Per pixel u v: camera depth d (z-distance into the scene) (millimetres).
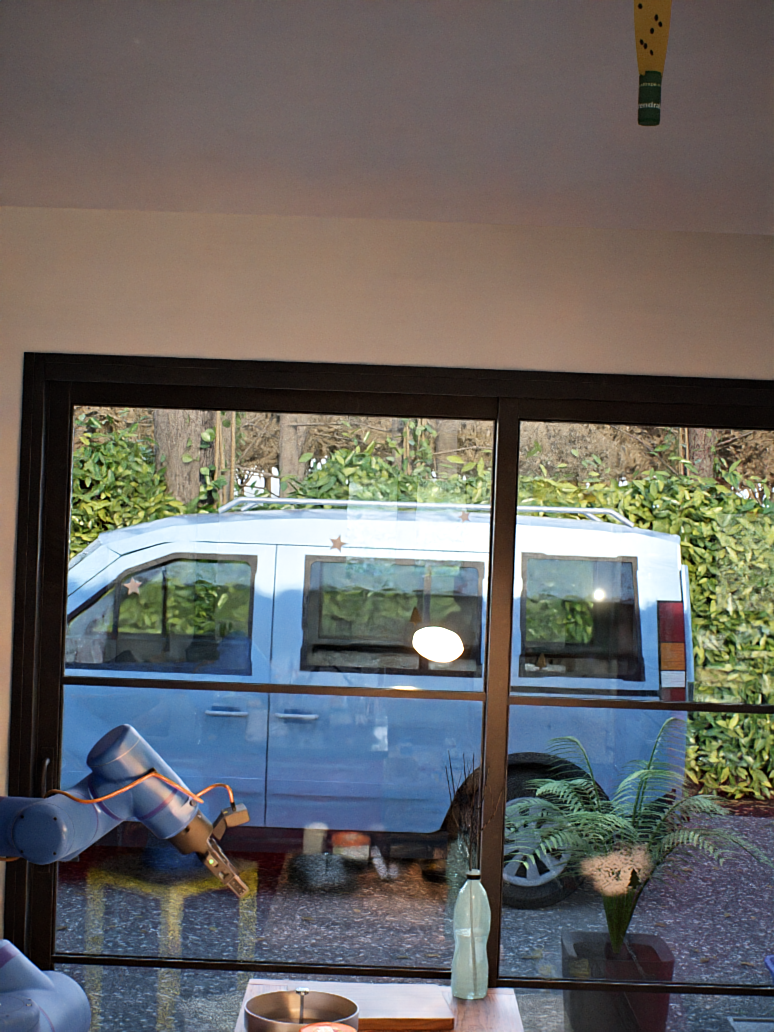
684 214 3797
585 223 3868
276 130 3470
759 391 3876
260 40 3114
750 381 3876
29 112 3429
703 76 3181
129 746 2851
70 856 2905
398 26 3047
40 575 3939
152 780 2862
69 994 2954
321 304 3891
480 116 3376
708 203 3735
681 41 3059
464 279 3890
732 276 3888
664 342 3889
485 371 3878
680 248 3888
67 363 3881
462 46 3108
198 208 3868
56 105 3395
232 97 3336
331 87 3281
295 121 3427
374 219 3890
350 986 3675
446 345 3890
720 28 3008
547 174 3624
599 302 3889
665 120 3360
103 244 3892
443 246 3890
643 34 1649
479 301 3890
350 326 3891
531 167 3594
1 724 3895
